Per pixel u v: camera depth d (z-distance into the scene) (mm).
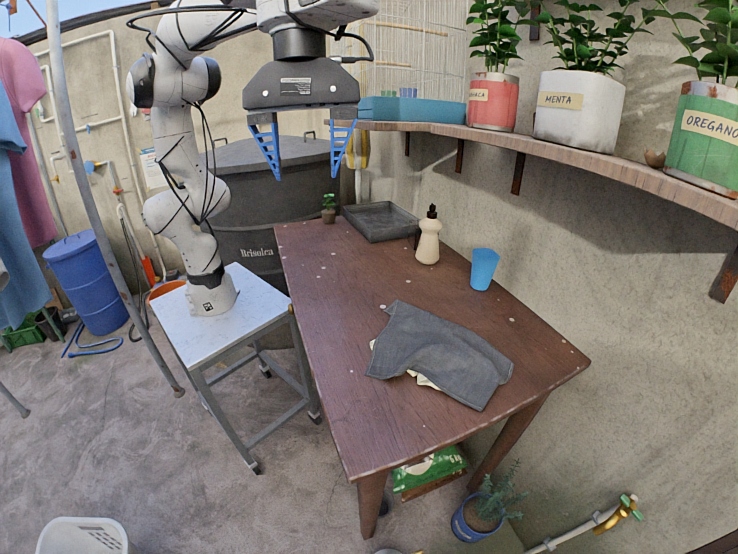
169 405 1257
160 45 383
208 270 777
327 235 1047
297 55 238
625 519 397
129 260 1956
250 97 264
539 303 647
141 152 1633
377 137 1347
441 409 446
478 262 695
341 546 788
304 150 1241
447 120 707
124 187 1695
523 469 744
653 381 377
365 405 458
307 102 273
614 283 448
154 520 774
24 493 664
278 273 1453
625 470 420
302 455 1102
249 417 1249
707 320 282
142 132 1574
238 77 1642
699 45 153
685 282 315
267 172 1162
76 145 669
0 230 406
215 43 391
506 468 825
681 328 326
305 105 285
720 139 157
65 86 565
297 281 785
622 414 440
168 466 983
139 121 1529
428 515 879
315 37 235
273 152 307
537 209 601
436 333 579
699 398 290
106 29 1123
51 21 428
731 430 228
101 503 768
